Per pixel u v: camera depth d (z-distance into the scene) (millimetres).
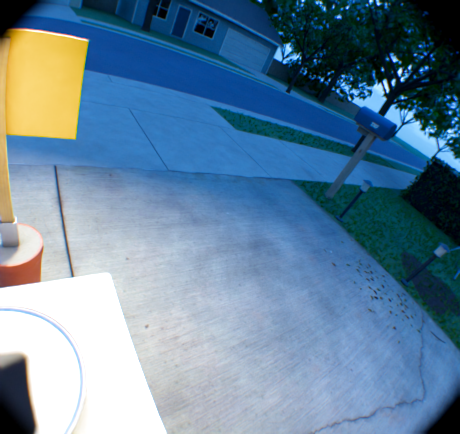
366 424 1206
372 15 5993
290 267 2013
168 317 1282
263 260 1944
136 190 1975
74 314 415
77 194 1679
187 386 1062
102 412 325
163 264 1529
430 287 2783
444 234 5140
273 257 2024
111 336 415
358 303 2007
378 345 1718
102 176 1937
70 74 641
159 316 1266
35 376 308
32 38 529
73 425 277
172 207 1994
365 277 2364
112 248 1466
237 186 2737
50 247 1295
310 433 1082
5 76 540
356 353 1583
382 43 7095
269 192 2952
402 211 4977
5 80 546
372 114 2978
